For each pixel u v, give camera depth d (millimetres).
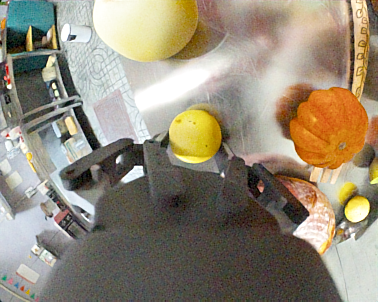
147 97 144
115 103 1081
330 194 138
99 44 787
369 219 95
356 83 56
